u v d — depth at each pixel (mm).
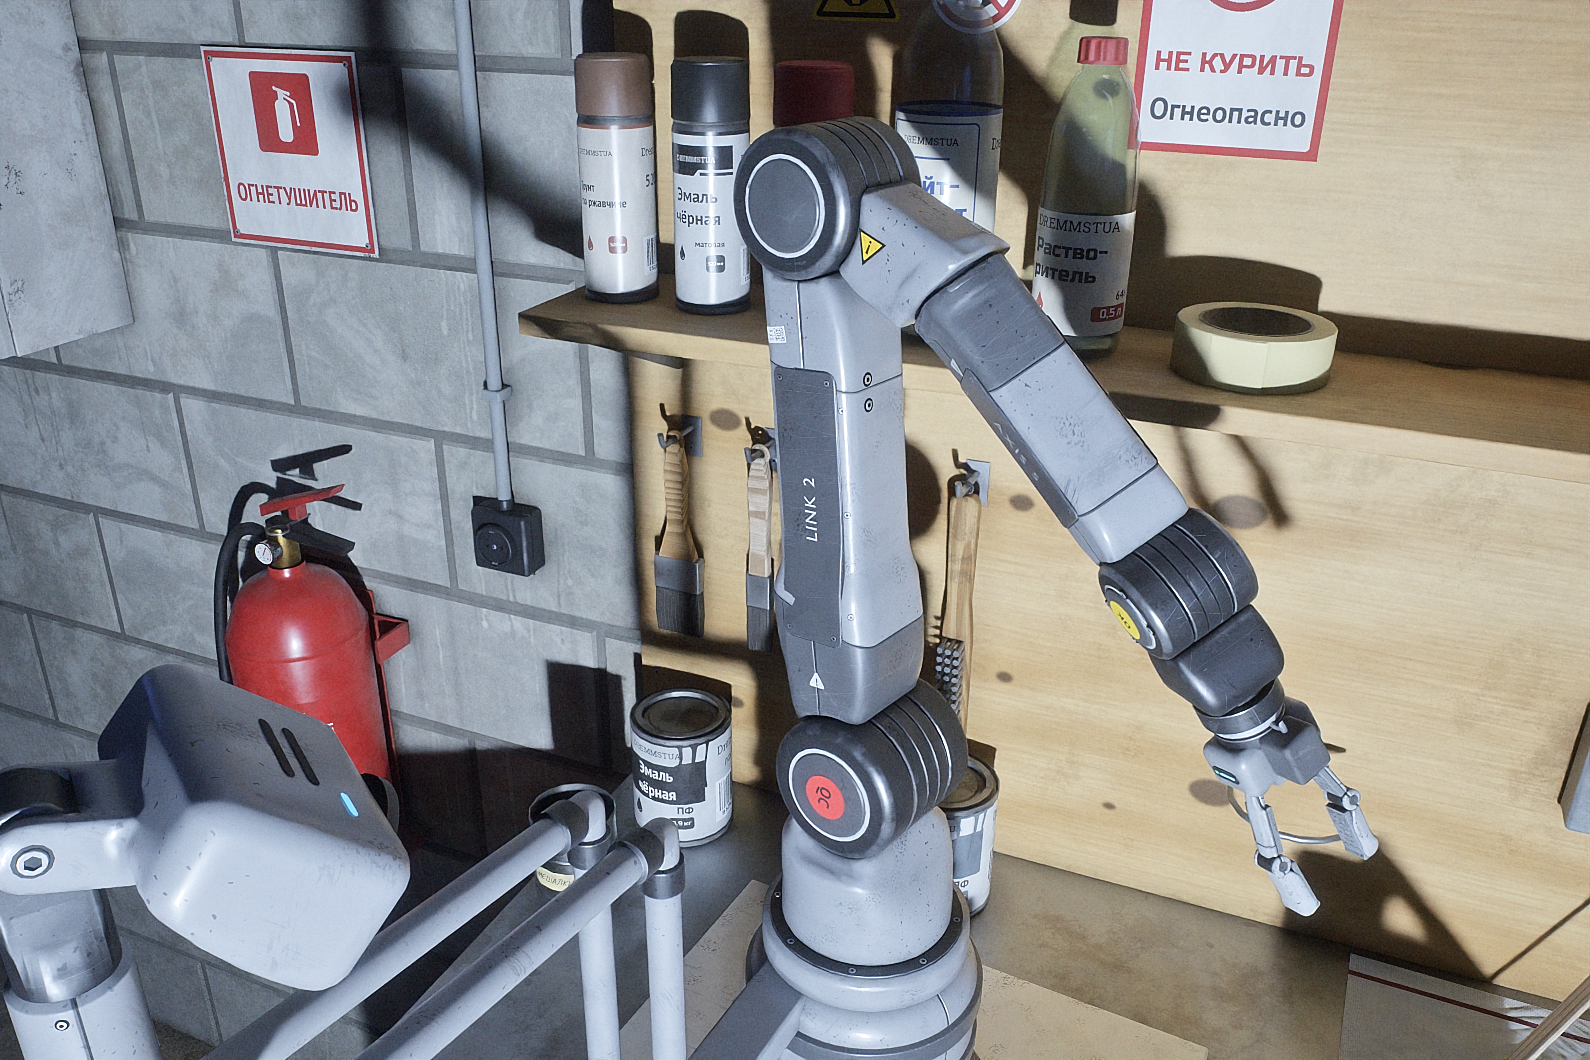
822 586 767
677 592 1300
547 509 1417
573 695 1508
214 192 1437
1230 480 1071
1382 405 877
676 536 1274
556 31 1194
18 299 1421
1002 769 1273
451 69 1253
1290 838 1003
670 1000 653
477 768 1631
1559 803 1062
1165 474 641
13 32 1361
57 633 1888
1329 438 854
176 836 318
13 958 335
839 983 829
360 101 1310
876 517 758
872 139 695
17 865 320
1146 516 638
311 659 1445
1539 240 915
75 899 338
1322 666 1100
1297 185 965
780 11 1074
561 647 1486
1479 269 937
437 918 534
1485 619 1030
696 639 1367
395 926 522
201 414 1583
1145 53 973
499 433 1374
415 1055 460
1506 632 1028
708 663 1373
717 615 1344
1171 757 1193
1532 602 1011
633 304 1108
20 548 1844
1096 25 979
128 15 1390
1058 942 1196
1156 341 1015
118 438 1663
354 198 1356
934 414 1157
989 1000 1107
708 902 1244
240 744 353
